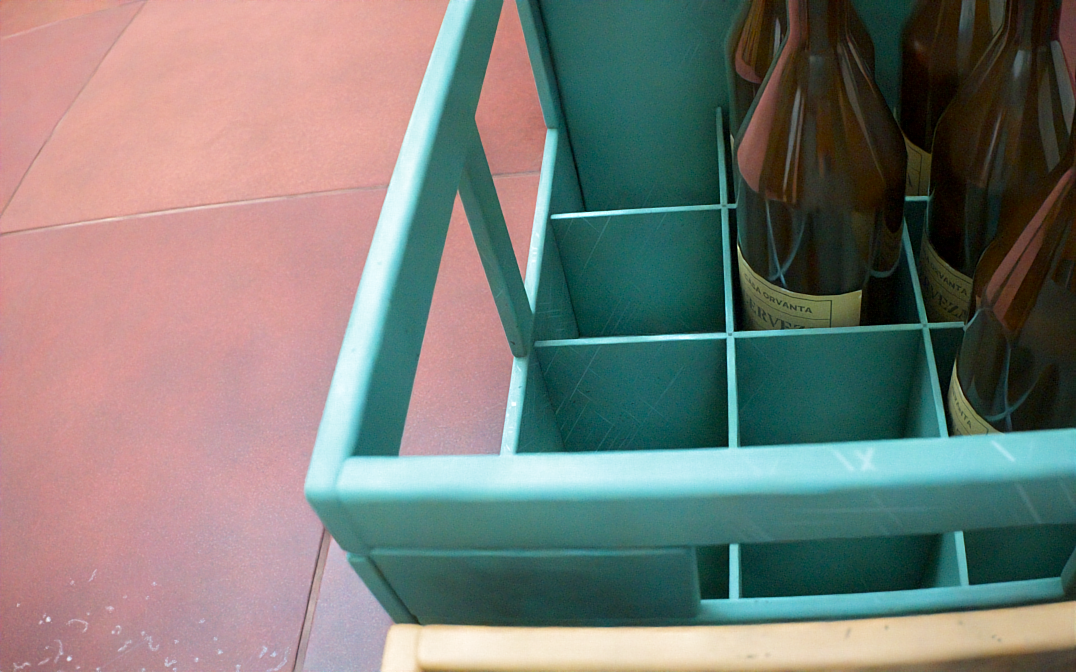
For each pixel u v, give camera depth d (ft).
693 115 1.993
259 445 2.102
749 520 0.779
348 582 1.844
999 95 1.274
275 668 1.743
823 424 1.737
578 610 0.939
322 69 3.070
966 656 0.719
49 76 3.542
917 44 1.563
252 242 2.556
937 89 1.572
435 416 2.070
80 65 3.531
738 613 0.935
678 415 1.751
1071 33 2.580
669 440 1.814
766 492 0.748
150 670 1.775
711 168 2.098
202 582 1.894
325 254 2.467
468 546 0.853
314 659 1.746
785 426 1.751
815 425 1.741
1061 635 0.704
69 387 2.334
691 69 1.903
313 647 1.763
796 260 1.478
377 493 0.806
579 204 2.172
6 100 3.506
